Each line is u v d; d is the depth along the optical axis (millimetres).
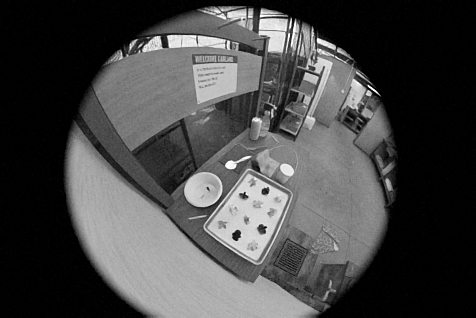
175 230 370
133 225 143
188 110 320
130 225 134
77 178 64
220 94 388
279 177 530
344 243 838
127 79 126
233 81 395
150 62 140
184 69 217
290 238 983
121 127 175
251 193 514
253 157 617
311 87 1187
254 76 485
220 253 358
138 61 118
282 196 504
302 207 1196
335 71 1466
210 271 234
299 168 617
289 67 1105
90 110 90
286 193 508
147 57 126
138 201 265
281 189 515
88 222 52
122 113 161
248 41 287
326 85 1917
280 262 839
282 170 497
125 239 95
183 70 218
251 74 455
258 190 524
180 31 126
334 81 1679
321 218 1089
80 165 80
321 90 1786
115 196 151
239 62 345
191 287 113
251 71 439
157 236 196
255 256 349
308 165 1624
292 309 177
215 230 410
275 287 499
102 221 76
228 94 425
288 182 555
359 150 2150
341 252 779
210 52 231
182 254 217
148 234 168
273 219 438
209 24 150
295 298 360
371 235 777
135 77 138
